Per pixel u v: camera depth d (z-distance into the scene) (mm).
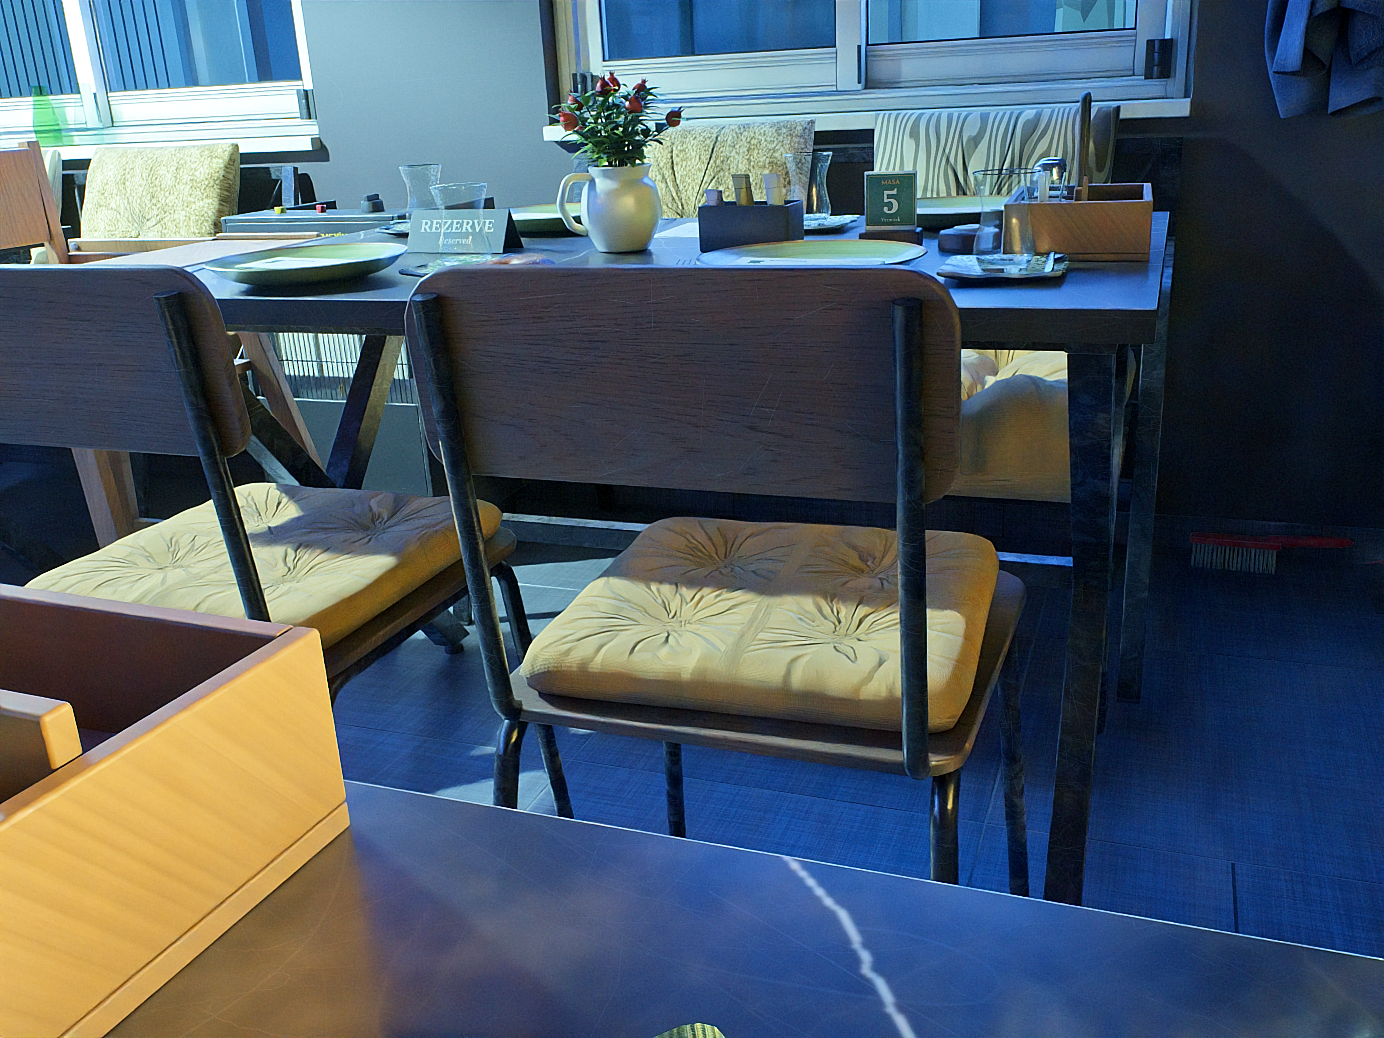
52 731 260
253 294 1351
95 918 264
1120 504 2525
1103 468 1259
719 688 984
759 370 816
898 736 954
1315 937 1383
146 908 277
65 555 2808
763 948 287
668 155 2440
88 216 2955
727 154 2397
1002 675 1268
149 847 277
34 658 362
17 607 358
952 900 300
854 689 954
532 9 2622
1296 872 1495
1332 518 2391
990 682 1032
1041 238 1283
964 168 2234
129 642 344
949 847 931
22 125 3279
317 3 2793
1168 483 2478
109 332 999
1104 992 268
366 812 350
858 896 303
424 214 1646
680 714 1005
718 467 859
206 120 3121
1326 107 2175
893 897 302
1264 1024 256
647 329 831
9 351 1048
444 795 1757
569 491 2969
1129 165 2316
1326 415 2336
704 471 865
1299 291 2284
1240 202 2271
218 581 1226
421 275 1373
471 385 900
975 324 1069
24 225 2014
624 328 837
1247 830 1582
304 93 2926
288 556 1290
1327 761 1727
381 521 1406
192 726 286
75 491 3288
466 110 2750
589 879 315
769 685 972
